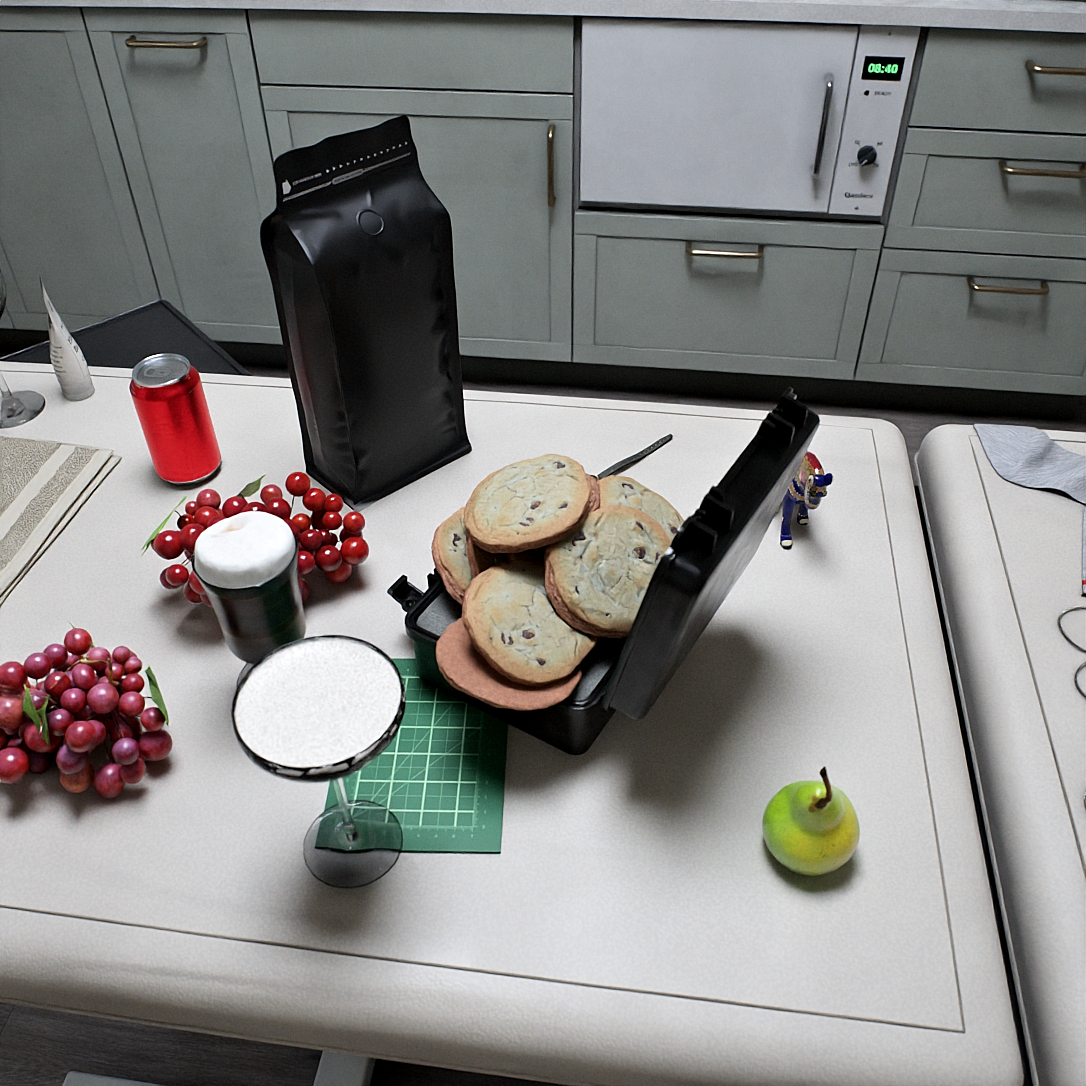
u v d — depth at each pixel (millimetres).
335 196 891
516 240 2147
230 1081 1326
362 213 898
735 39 1829
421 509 1034
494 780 799
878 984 684
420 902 730
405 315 949
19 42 2008
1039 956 713
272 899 734
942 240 2019
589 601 771
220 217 2203
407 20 1887
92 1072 1336
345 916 724
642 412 1152
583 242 2126
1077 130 1853
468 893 735
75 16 1957
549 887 737
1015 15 1731
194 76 2009
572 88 1929
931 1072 649
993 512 1022
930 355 2191
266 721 645
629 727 837
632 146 1980
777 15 1783
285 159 844
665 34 1839
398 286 930
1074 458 1076
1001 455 1083
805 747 820
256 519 782
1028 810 784
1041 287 2057
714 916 719
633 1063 669
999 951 714
